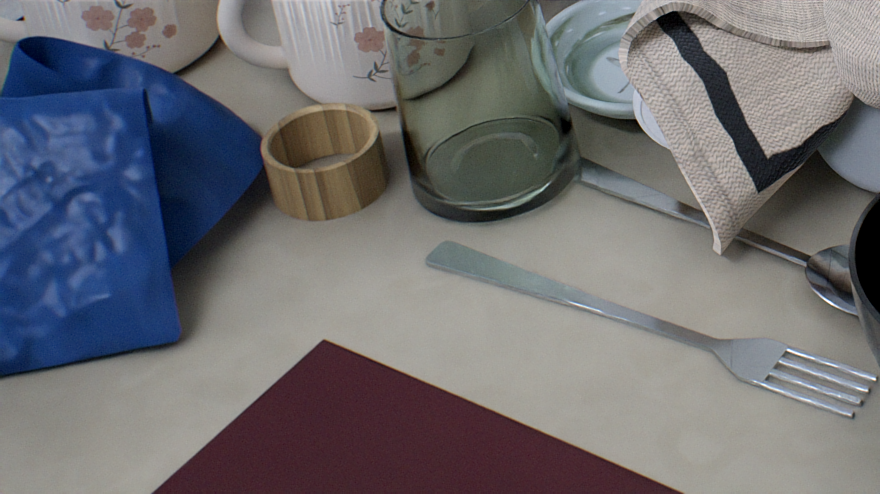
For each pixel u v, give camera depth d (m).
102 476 0.701
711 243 0.788
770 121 0.773
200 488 0.692
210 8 0.914
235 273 0.789
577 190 0.821
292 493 0.687
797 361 0.728
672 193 0.816
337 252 0.796
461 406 0.717
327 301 0.771
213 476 0.696
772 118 0.773
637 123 0.859
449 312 0.762
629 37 0.765
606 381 0.725
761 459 0.688
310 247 0.800
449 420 0.711
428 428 0.709
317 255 0.795
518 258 0.786
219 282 0.785
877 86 0.754
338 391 0.727
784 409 0.708
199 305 0.774
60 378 0.744
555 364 0.734
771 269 0.773
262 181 0.839
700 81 0.764
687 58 0.768
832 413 0.705
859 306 0.654
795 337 0.739
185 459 0.705
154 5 0.882
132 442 0.714
